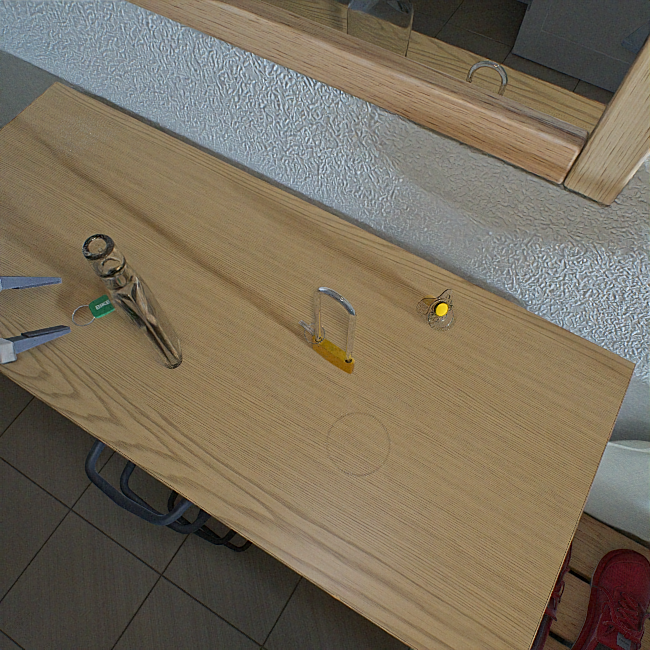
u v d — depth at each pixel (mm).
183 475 505
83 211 639
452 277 602
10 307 582
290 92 533
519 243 531
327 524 487
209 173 665
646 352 559
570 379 550
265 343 565
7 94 900
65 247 616
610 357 561
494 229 534
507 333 572
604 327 563
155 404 535
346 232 628
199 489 500
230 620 1283
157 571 1330
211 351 561
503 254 557
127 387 543
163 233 626
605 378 550
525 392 543
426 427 527
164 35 564
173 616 1285
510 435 524
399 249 618
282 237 624
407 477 506
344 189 614
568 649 873
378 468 509
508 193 487
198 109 640
